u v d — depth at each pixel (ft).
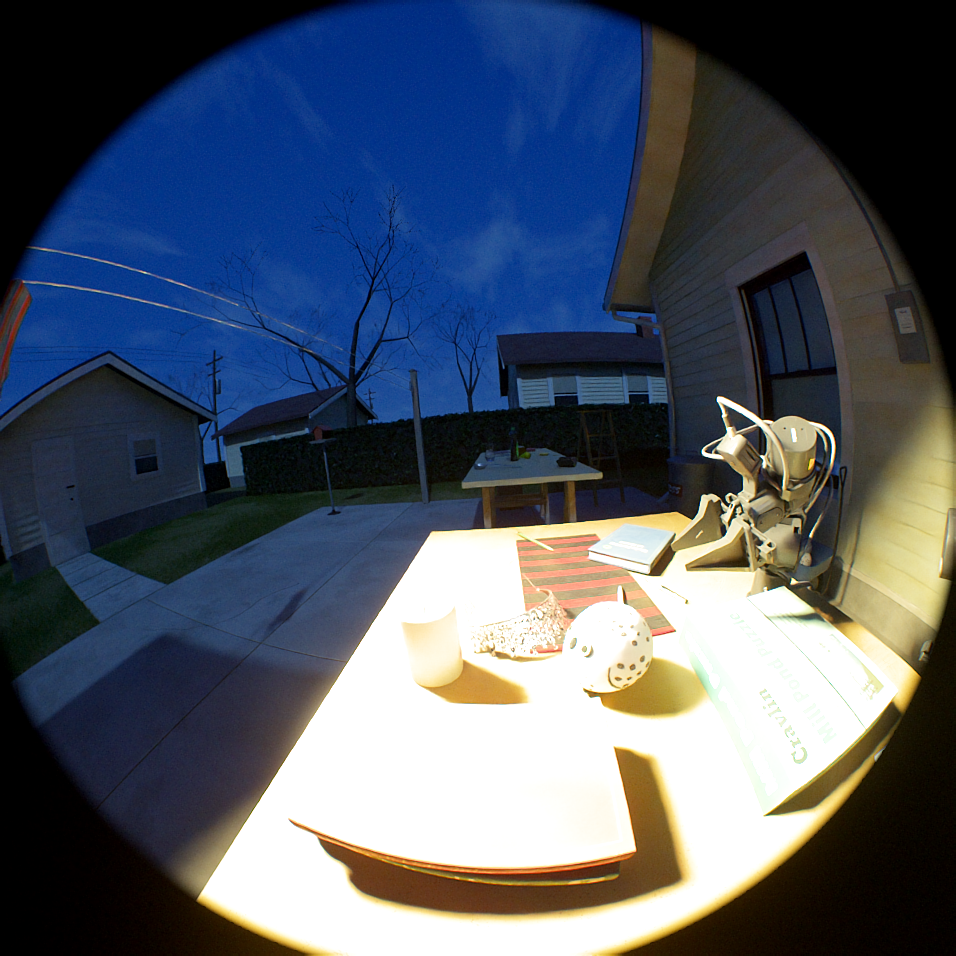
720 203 3.524
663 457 18.980
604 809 0.306
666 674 0.819
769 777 0.192
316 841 0.309
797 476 0.629
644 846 0.235
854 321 1.438
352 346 25.333
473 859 0.241
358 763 0.479
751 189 2.251
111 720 1.196
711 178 3.220
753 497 0.788
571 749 0.489
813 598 0.773
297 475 22.342
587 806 0.326
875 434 1.568
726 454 0.835
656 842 0.231
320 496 19.588
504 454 9.918
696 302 6.550
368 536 10.571
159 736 1.563
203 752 1.721
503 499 11.128
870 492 1.777
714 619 0.831
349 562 8.267
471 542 2.522
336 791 0.387
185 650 3.596
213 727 2.196
